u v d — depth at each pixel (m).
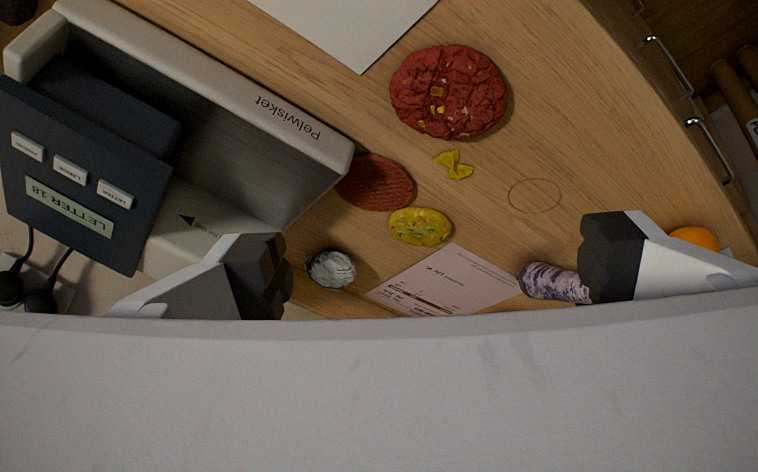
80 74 0.296
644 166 0.367
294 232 0.561
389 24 0.302
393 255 0.567
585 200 0.421
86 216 0.358
